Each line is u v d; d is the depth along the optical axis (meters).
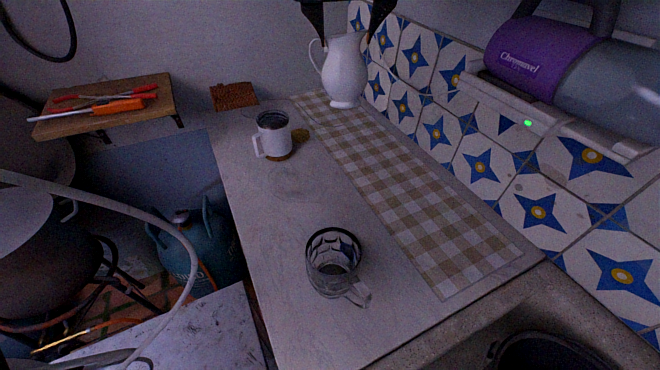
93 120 0.647
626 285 0.463
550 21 0.387
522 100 0.408
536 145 0.524
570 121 0.400
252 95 0.860
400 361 0.440
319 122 0.926
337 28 0.994
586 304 0.509
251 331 0.563
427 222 0.635
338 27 0.993
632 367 0.446
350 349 0.451
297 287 0.523
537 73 0.384
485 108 0.595
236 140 0.850
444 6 0.620
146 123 0.920
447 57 0.643
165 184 1.105
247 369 0.517
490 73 0.472
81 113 0.642
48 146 0.804
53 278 0.723
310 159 0.790
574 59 0.350
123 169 0.989
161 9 0.744
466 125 0.654
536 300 0.566
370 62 0.930
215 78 0.922
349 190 0.705
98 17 0.700
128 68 0.798
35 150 0.796
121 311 1.299
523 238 0.609
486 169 0.643
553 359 0.510
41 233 0.676
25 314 0.730
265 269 0.548
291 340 0.459
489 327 0.674
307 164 0.775
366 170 0.759
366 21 0.877
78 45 0.719
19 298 0.687
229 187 0.707
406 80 0.795
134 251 1.267
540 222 0.564
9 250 0.622
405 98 0.823
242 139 0.854
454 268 0.555
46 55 0.705
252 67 0.952
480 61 0.476
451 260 0.567
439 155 0.769
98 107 0.644
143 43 0.775
